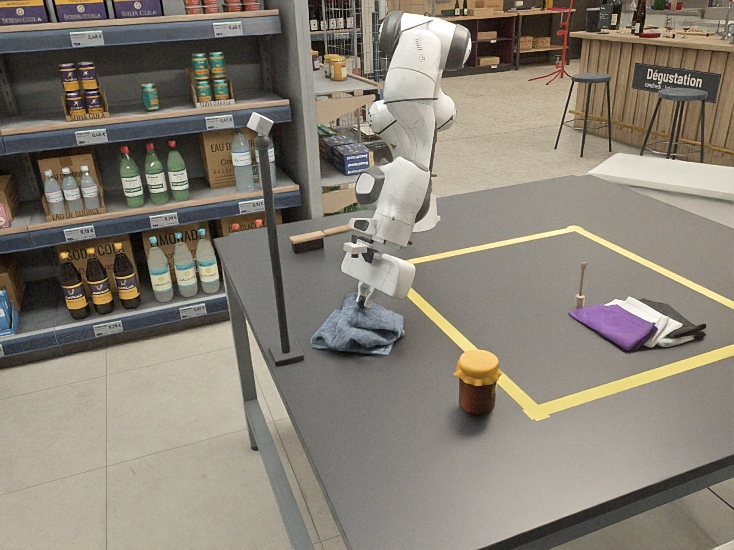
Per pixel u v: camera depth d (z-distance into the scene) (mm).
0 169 2949
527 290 1480
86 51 2882
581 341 1267
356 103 2796
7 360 2729
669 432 1009
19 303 2935
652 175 2383
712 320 1320
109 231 2721
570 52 10612
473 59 10090
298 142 2981
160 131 2669
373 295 1288
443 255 1686
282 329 1227
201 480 2064
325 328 1350
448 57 1411
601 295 1442
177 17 2561
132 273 2808
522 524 854
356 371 1204
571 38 10510
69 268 2704
